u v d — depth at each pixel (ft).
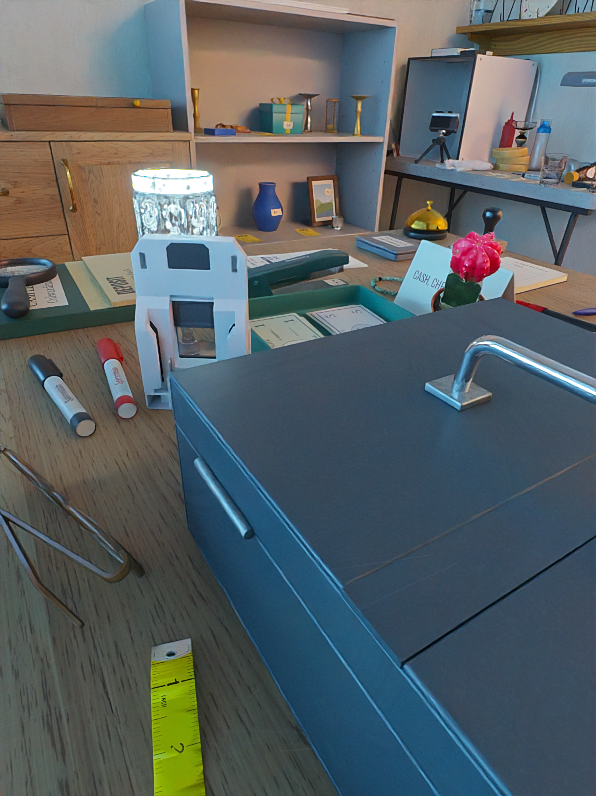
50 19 5.308
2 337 1.606
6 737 0.629
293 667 0.607
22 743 0.624
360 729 0.480
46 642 0.738
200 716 0.658
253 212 6.945
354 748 0.505
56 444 1.150
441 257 1.859
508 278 1.622
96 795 0.580
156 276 1.155
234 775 0.602
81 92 5.739
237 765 0.612
